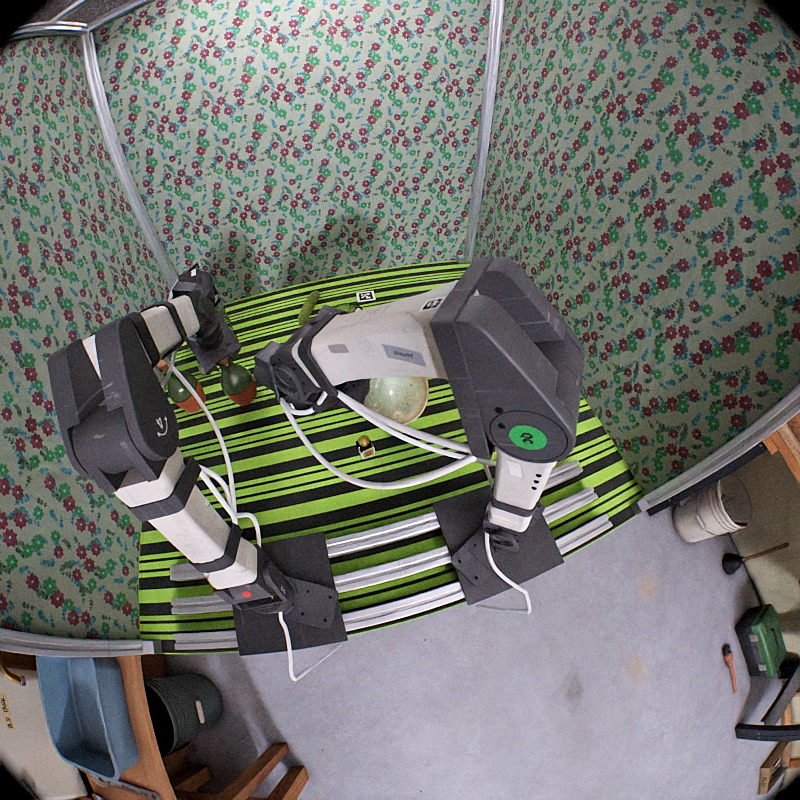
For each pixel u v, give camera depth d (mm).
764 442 606
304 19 351
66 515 299
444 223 985
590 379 677
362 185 799
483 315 145
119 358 163
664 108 245
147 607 392
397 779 609
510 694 819
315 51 434
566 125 455
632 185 387
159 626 375
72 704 220
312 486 577
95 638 253
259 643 365
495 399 172
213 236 764
